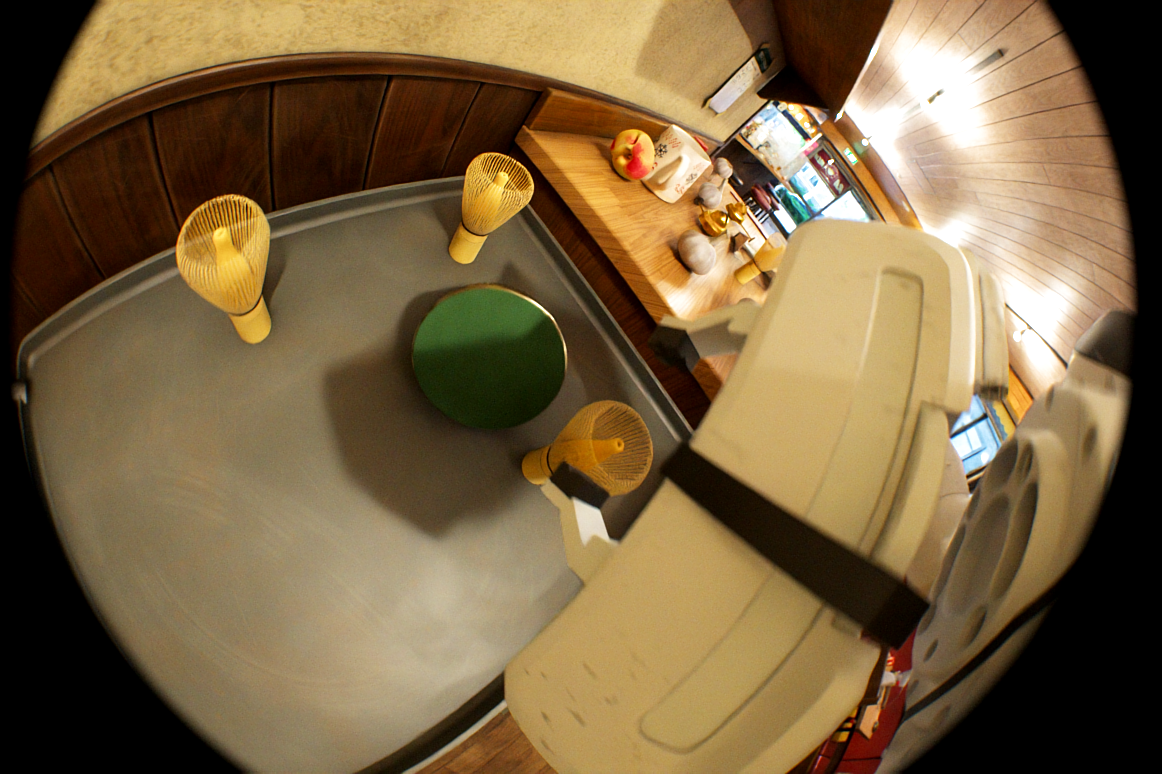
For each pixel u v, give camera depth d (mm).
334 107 203
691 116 680
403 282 261
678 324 131
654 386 350
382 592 138
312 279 212
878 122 2532
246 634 64
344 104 208
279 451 147
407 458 197
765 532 50
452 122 317
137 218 100
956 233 2037
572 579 209
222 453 119
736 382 88
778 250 478
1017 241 854
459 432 228
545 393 211
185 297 135
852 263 85
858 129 3438
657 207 479
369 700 82
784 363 82
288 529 126
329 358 197
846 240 91
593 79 388
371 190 260
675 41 387
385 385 213
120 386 74
